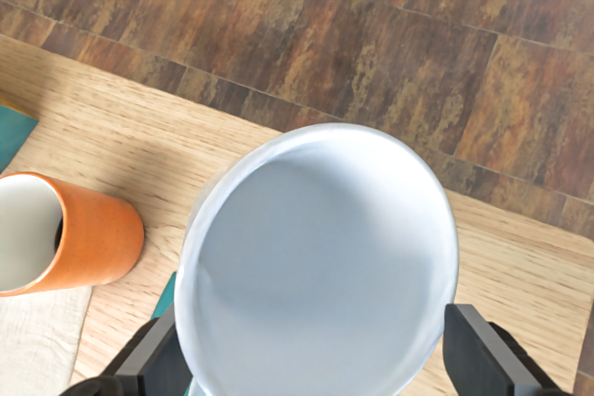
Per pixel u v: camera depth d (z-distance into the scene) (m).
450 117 1.055
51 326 0.334
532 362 0.089
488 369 0.084
